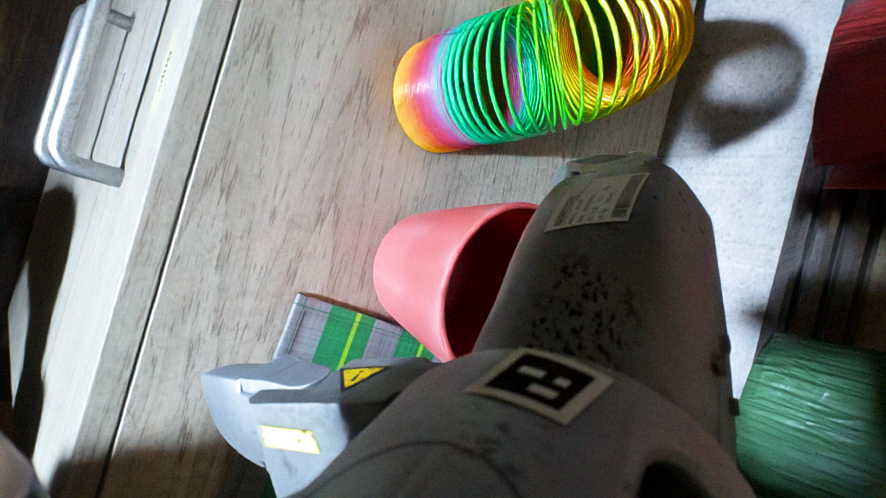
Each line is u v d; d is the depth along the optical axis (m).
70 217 0.508
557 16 0.346
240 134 0.314
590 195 0.119
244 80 0.311
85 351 0.316
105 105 0.499
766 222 0.488
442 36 0.338
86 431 0.290
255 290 0.331
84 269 0.383
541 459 0.055
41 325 0.491
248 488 0.342
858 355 0.350
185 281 0.307
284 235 0.337
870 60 0.366
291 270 0.343
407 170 0.383
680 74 0.585
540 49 0.359
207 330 0.318
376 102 0.362
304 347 0.351
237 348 0.330
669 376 0.082
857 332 0.422
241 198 0.319
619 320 0.088
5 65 0.868
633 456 0.059
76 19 0.453
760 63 0.524
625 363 0.081
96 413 0.291
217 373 0.152
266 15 0.314
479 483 0.051
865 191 0.420
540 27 0.348
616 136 0.513
